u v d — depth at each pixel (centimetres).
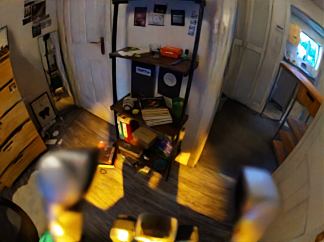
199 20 56.3
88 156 17.0
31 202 95.2
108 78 136.3
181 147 137.7
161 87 110.2
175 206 116.9
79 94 186.7
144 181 133.3
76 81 172.6
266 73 175.3
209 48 75.1
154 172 140.6
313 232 18.4
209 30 68.1
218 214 109.8
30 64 122.1
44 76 149.7
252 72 190.7
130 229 43.3
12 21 63.7
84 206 109.7
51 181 14.9
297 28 174.2
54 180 14.9
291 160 75.8
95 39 114.9
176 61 79.0
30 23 90.3
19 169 110.0
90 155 17.6
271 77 173.2
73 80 175.7
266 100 197.6
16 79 111.6
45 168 14.9
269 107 233.6
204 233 98.0
